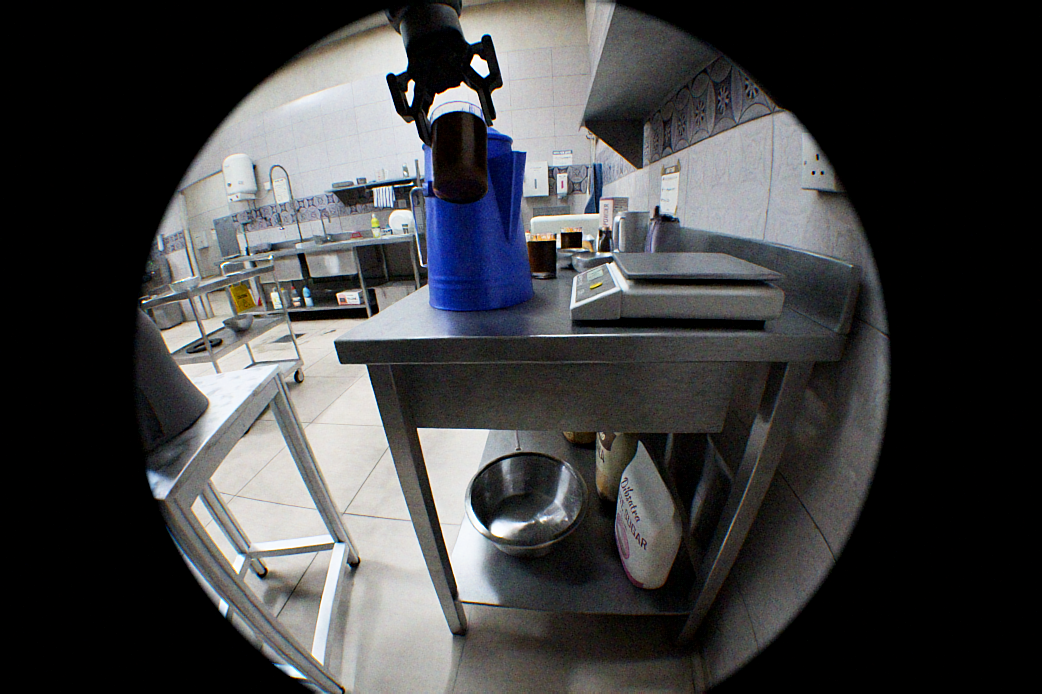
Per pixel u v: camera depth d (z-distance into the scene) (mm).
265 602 903
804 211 444
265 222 4063
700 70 677
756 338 378
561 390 508
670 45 589
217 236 7003
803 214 448
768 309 378
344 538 979
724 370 461
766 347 381
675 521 625
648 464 718
